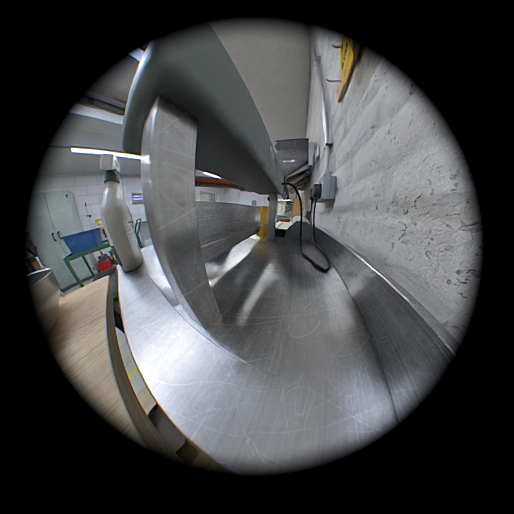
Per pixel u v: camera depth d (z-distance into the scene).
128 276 0.111
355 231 0.142
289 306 0.100
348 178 0.159
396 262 0.052
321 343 0.057
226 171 0.116
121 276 0.105
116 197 0.086
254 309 0.097
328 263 0.192
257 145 0.072
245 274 0.159
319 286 0.132
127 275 0.113
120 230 0.100
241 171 0.119
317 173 0.458
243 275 0.157
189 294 0.053
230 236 0.129
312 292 0.122
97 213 0.734
